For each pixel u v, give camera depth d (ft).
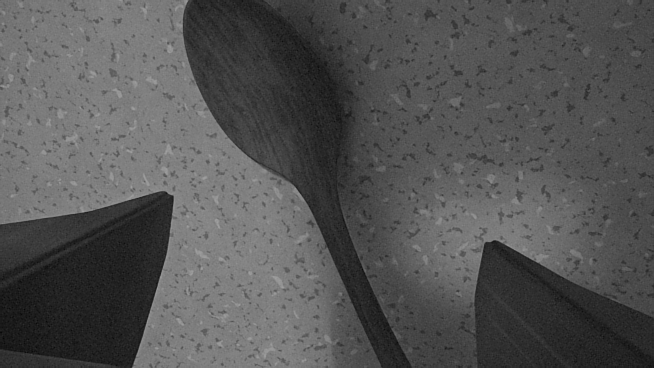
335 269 0.756
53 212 0.831
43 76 0.772
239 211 0.763
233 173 0.749
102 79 0.753
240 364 0.833
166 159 0.766
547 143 0.652
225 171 0.751
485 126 0.662
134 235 0.350
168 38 0.717
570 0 0.606
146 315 0.399
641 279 0.671
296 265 0.767
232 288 0.799
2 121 0.806
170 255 0.807
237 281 0.794
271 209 0.752
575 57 0.620
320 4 0.664
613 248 0.668
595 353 0.274
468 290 0.723
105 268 0.314
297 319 0.790
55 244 0.272
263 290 0.789
